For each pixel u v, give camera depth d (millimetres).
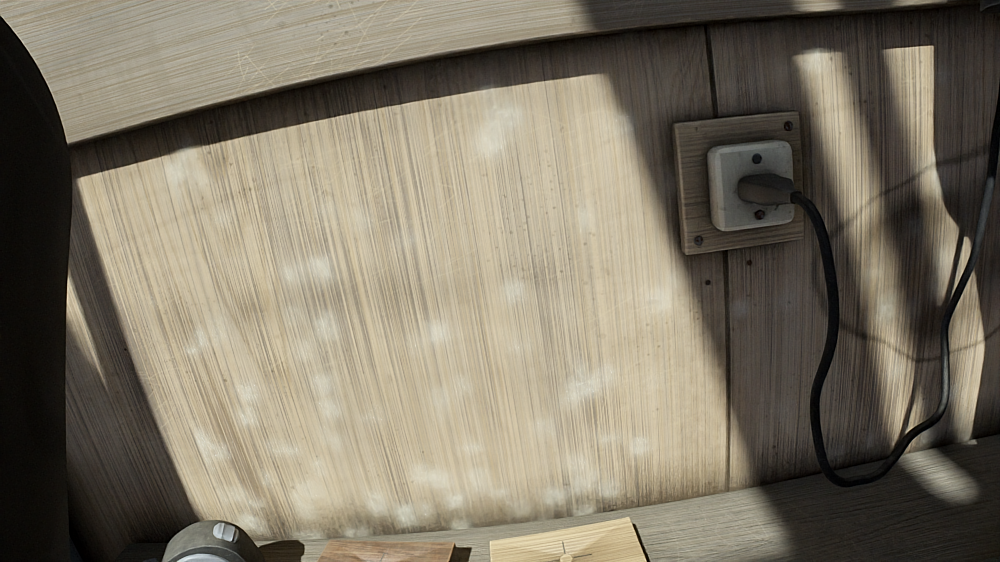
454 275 366
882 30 314
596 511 421
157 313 377
